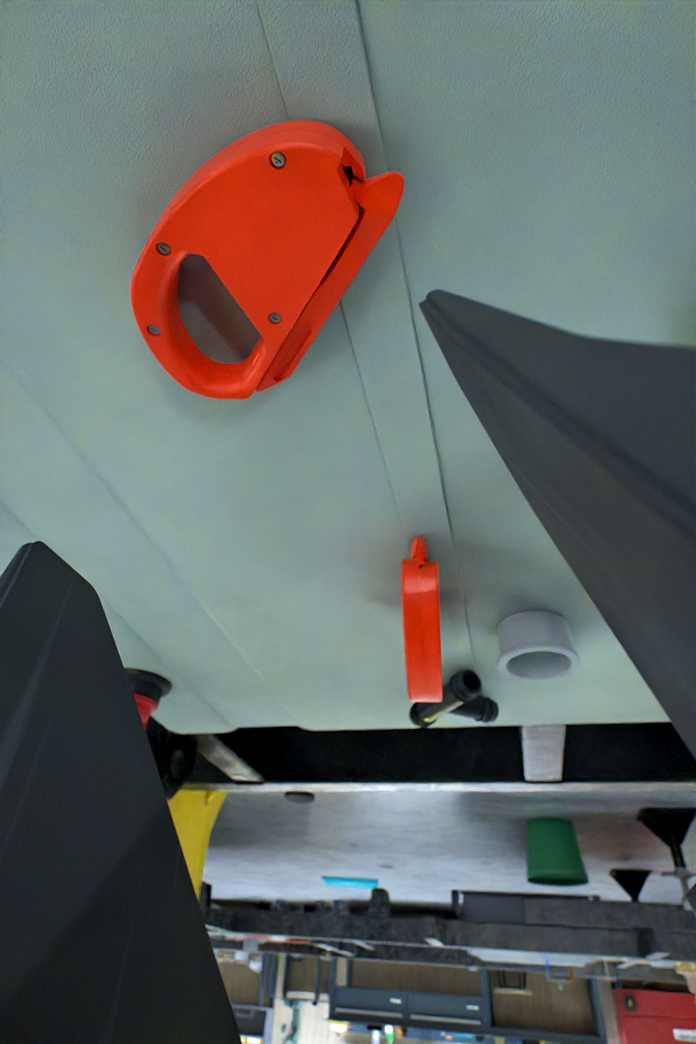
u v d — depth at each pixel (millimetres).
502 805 2830
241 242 176
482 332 54
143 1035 61
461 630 381
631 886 3817
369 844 3747
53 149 178
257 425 258
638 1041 4885
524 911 2649
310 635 403
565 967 3656
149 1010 63
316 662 434
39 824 62
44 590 78
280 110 166
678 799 2564
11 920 55
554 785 862
